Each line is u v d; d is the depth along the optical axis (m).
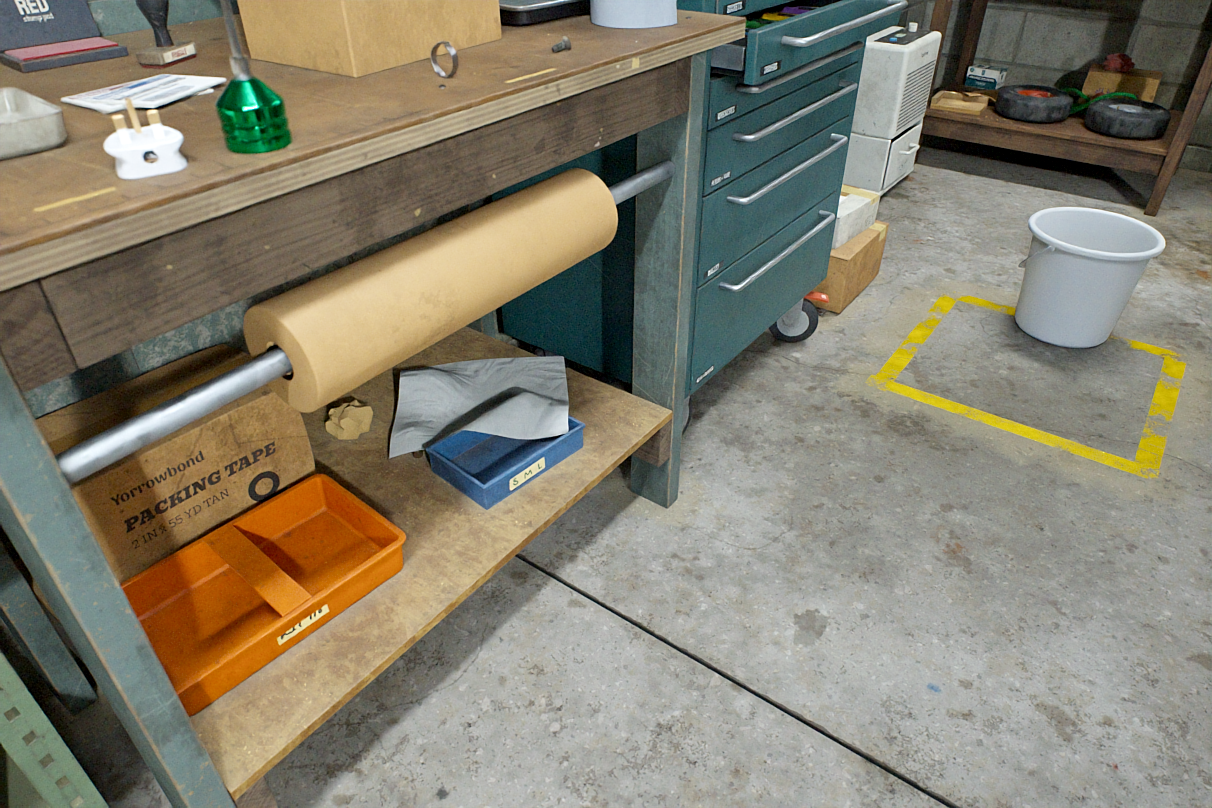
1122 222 2.009
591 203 0.975
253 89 0.593
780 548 1.455
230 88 0.592
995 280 2.333
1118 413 1.790
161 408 0.661
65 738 1.151
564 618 1.327
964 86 3.308
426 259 0.810
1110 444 1.699
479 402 1.425
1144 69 2.999
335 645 0.998
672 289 1.277
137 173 0.563
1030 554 1.439
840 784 1.090
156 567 1.025
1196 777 1.093
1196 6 2.874
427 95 0.746
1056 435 1.725
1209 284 2.307
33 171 0.580
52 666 1.123
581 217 0.959
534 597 1.364
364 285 0.760
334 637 1.008
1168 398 1.836
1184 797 1.071
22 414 0.550
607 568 1.417
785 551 1.449
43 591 0.683
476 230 0.862
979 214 2.744
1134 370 1.935
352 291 0.751
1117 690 1.207
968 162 3.187
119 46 0.888
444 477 1.248
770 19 1.456
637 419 1.384
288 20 0.816
